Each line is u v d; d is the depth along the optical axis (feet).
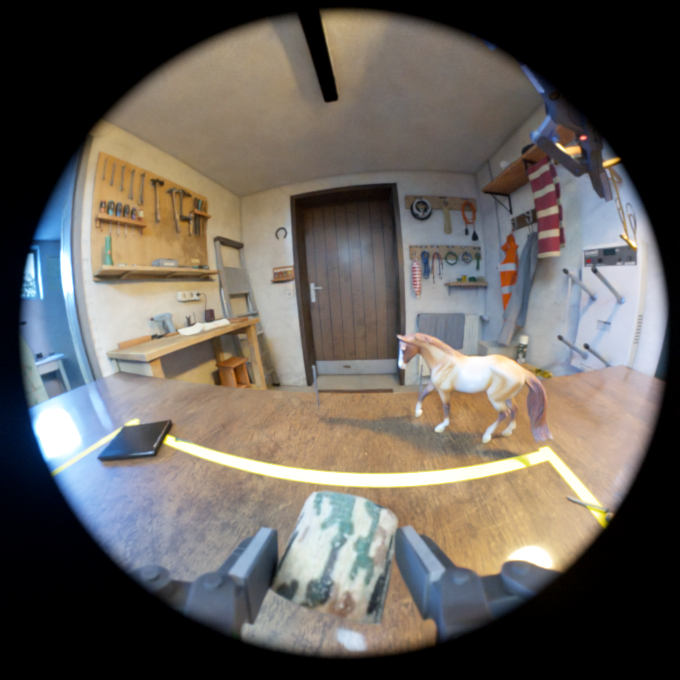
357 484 0.626
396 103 2.365
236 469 0.682
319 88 2.012
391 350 7.152
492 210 4.238
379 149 3.900
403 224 5.289
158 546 0.285
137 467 0.560
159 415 1.004
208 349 4.613
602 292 1.520
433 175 4.771
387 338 7.072
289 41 1.077
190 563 0.274
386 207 6.035
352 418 1.055
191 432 0.888
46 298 2.897
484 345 4.009
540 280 3.022
